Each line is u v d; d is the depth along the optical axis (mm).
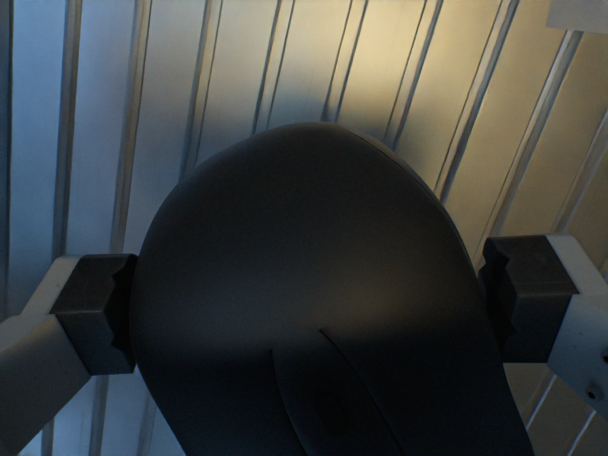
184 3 308
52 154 349
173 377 81
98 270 90
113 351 88
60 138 346
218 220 81
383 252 75
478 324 78
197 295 78
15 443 81
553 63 307
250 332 76
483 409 82
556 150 325
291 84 321
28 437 83
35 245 377
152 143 342
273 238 77
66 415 436
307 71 318
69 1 314
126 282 92
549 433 409
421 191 79
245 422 80
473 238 351
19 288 392
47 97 335
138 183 353
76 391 90
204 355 78
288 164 83
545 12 297
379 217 76
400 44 308
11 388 78
